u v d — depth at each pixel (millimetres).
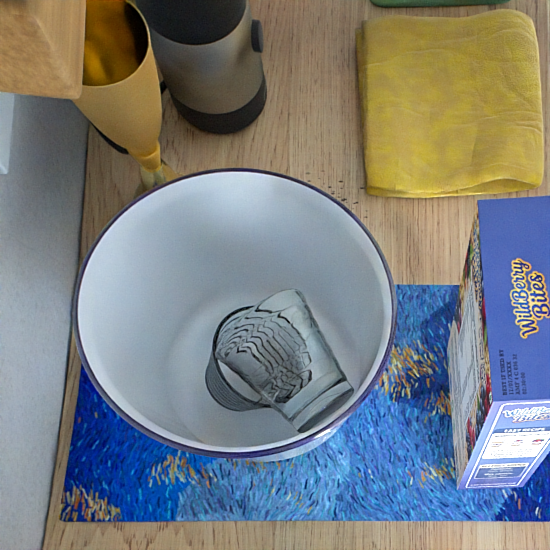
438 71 699
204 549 581
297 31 726
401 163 667
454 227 672
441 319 641
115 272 533
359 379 607
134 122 545
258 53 655
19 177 568
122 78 578
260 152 689
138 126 551
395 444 605
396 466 600
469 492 595
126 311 551
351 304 593
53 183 621
